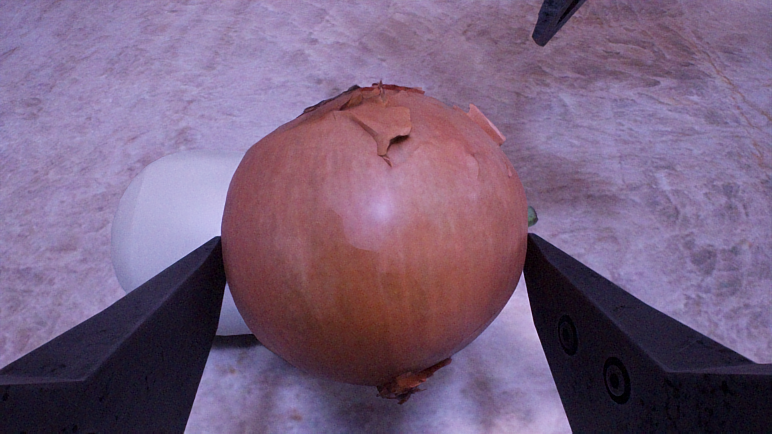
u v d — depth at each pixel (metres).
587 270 0.106
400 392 0.113
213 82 0.334
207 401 0.214
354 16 0.377
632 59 0.352
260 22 0.374
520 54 0.352
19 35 0.376
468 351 0.228
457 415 0.212
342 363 0.104
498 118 0.314
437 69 0.341
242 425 0.208
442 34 0.364
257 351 0.228
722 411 0.062
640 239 0.263
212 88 0.330
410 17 0.376
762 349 0.226
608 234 0.265
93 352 0.077
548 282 0.111
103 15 0.386
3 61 0.356
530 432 0.207
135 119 0.314
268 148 0.107
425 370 0.116
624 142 0.304
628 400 0.084
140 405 0.086
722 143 0.305
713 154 0.300
